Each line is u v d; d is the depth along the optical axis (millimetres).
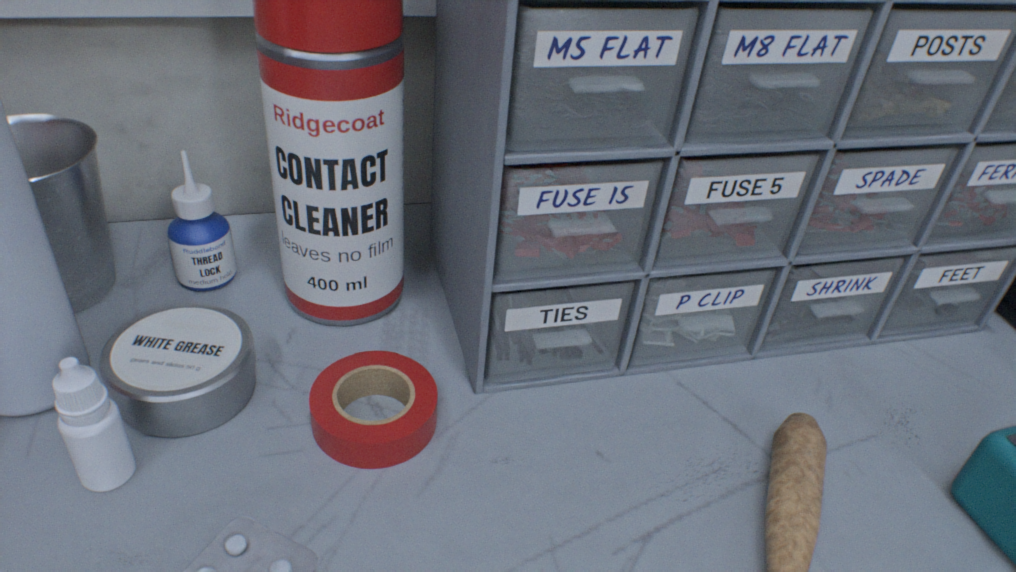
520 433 361
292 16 307
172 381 331
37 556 291
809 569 315
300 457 339
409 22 448
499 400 376
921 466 365
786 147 329
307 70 320
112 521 306
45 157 401
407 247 472
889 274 400
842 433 378
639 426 370
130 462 320
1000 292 434
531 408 374
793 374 409
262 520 312
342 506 321
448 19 359
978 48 323
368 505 322
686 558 315
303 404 364
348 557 302
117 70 424
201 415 337
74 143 395
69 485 317
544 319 358
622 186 321
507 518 323
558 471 345
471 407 371
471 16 314
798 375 409
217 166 473
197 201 394
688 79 299
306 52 317
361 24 314
